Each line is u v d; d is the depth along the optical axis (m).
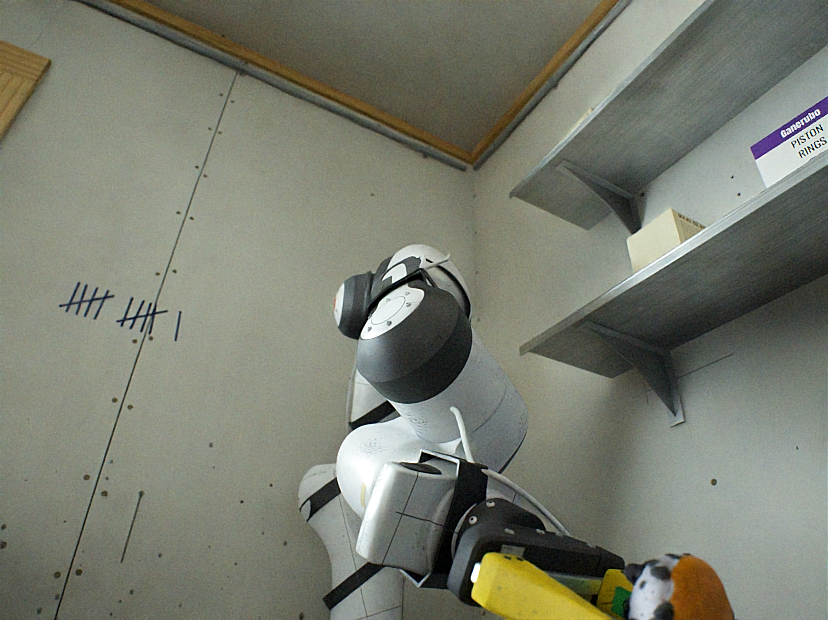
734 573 0.731
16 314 0.990
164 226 1.220
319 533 0.887
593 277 1.172
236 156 1.408
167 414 1.046
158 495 0.975
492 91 1.680
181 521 0.975
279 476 1.098
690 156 1.023
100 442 0.967
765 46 0.832
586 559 0.349
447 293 0.461
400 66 1.620
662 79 0.893
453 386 0.437
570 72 1.495
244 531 1.020
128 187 1.218
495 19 1.484
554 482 1.095
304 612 1.006
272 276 1.300
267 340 1.220
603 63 1.366
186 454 1.031
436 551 0.374
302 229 1.407
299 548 1.054
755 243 0.686
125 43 1.395
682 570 0.262
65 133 1.199
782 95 0.879
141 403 1.031
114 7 1.430
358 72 1.643
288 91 1.599
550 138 1.489
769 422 0.751
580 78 1.441
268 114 1.529
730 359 0.833
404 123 1.780
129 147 1.265
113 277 1.112
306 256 1.375
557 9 1.451
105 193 1.184
